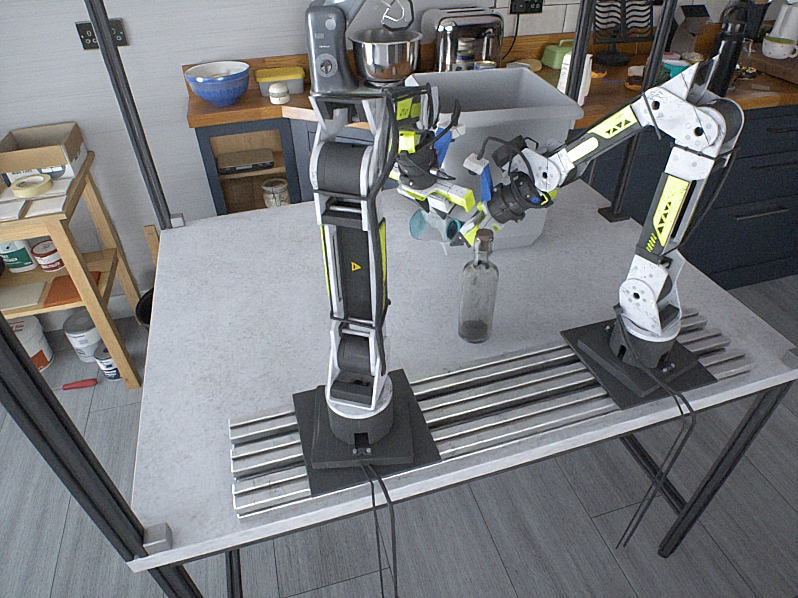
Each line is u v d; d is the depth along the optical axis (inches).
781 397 38.45
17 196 59.14
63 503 61.43
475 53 69.24
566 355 34.77
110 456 66.70
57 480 63.92
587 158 29.63
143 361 80.38
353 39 63.45
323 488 27.05
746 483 62.07
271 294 43.11
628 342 32.15
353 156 20.10
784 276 94.82
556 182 31.97
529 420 30.59
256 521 27.54
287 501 27.76
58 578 54.44
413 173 31.99
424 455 28.55
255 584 54.03
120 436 69.20
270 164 72.60
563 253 47.22
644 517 59.09
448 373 33.69
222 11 65.94
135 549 25.31
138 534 25.83
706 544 56.35
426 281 44.18
